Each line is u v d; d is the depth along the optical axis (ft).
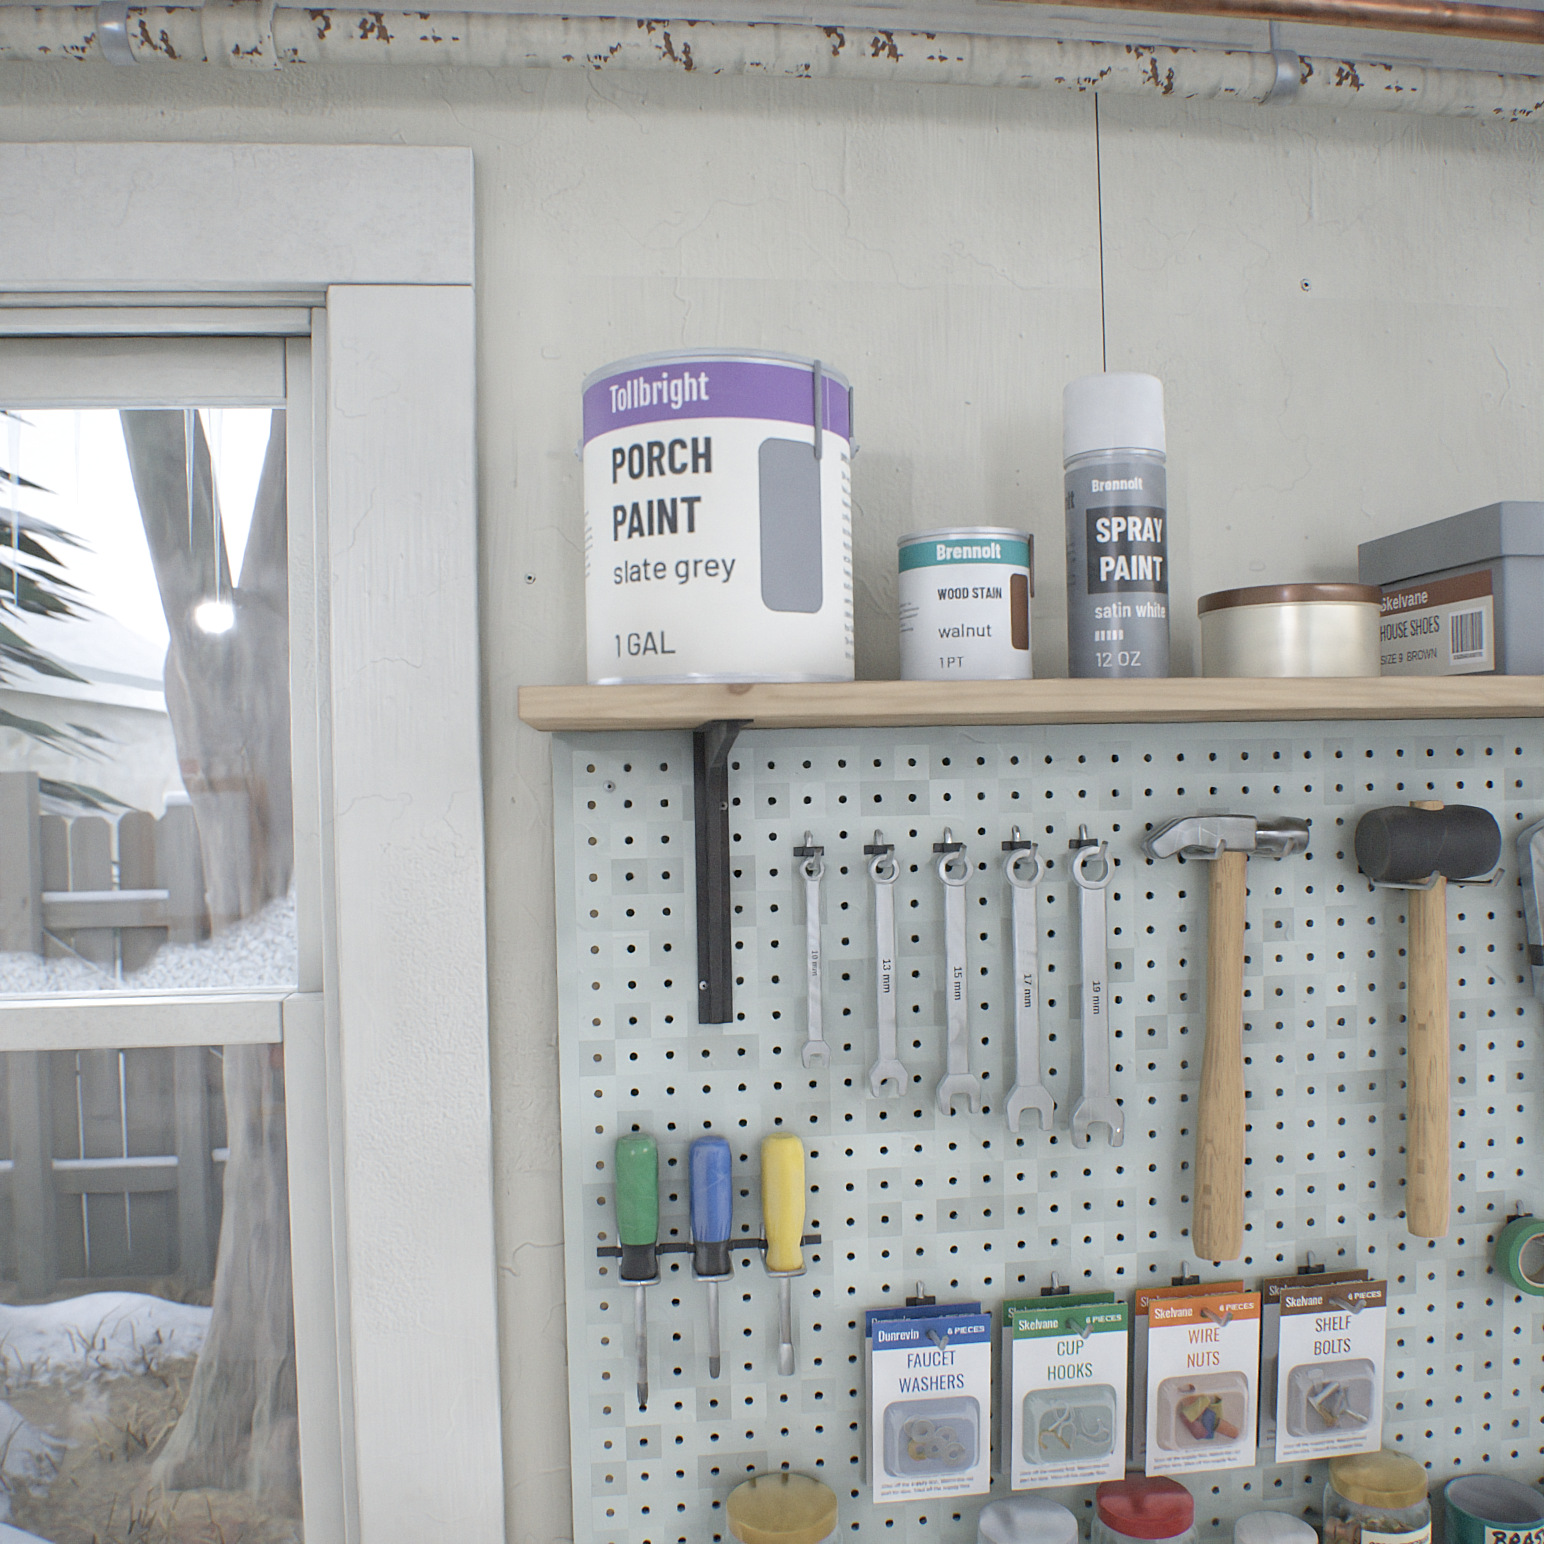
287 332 3.324
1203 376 3.362
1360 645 2.780
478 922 3.095
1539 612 2.730
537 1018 3.178
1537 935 3.300
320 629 3.149
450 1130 3.091
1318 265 3.398
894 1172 3.206
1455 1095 3.380
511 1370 3.176
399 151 3.055
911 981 3.207
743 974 3.159
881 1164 3.202
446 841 3.085
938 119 3.276
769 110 3.226
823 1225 3.187
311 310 3.152
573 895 3.111
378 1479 3.076
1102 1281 3.271
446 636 3.081
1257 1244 3.318
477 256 3.146
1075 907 3.254
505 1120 3.170
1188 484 3.359
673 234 3.201
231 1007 3.206
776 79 3.227
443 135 3.134
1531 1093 3.406
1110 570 2.796
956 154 3.282
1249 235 3.375
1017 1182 3.243
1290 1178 3.327
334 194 3.039
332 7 3.071
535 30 2.879
